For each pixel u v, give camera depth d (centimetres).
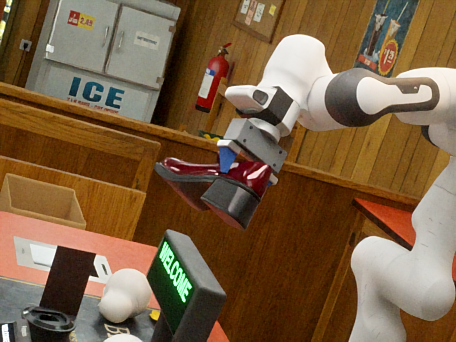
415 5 454.2
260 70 632.6
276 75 170.8
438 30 428.6
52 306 172.4
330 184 383.3
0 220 212.1
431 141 206.0
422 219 202.1
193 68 782.9
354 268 209.9
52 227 219.1
